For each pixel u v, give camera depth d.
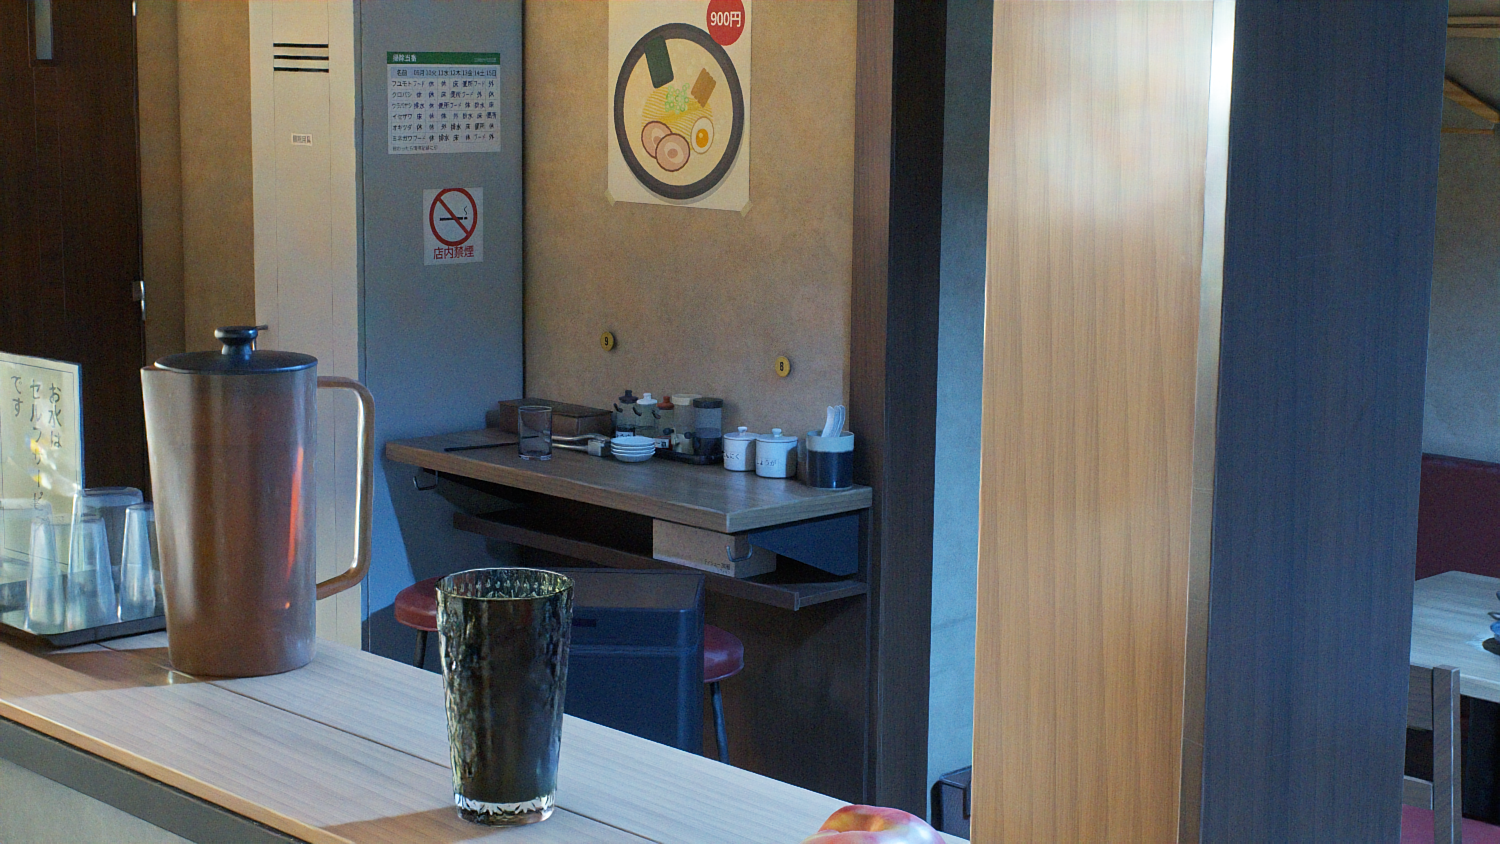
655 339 4.996
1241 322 0.944
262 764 1.558
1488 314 5.020
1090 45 0.983
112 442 6.166
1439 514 5.056
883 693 4.639
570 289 5.173
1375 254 1.009
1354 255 0.997
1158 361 0.975
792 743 4.794
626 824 1.447
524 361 5.308
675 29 4.858
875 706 4.637
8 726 1.689
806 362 4.693
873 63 4.475
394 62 4.956
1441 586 4.434
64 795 1.673
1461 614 4.216
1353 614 1.031
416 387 5.096
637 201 4.990
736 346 4.827
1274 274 0.957
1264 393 0.962
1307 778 1.020
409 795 1.498
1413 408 1.046
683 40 4.845
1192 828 0.970
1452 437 5.107
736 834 1.432
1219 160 0.929
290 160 5.082
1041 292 1.014
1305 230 0.969
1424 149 1.027
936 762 4.798
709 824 1.449
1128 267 0.981
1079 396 1.005
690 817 1.462
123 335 6.151
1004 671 1.049
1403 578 1.058
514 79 5.184
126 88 6.075
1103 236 0.988
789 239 4.692
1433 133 1.030
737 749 4.910
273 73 5.095
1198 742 0.964
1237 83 0.923
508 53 5.164
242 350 1.774
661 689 3.889
